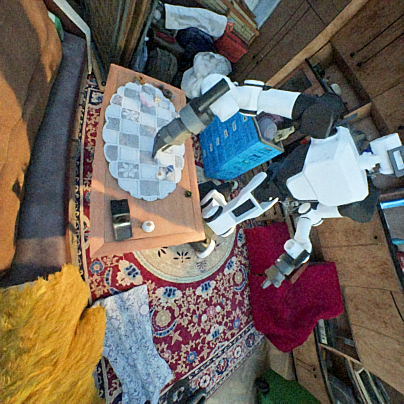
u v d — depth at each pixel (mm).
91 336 447
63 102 686
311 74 1374
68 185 685
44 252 505
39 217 525
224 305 1335
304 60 1402
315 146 442
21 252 455
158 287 1058
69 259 594
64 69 721
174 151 893
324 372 1331
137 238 640
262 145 1114
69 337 346
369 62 972
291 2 1260
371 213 435
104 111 700
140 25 868
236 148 1247
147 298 970
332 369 1451
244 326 1391
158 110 909
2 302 269
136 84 864
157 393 748
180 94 1086
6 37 367
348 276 1220
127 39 976
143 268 1040
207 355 1086
